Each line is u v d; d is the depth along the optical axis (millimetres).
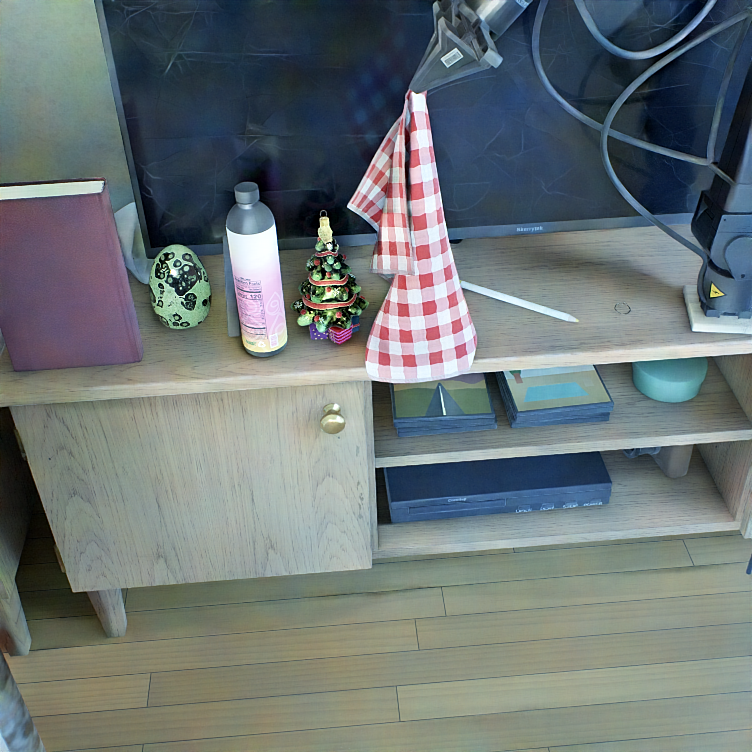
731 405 1341
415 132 996
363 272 1289
